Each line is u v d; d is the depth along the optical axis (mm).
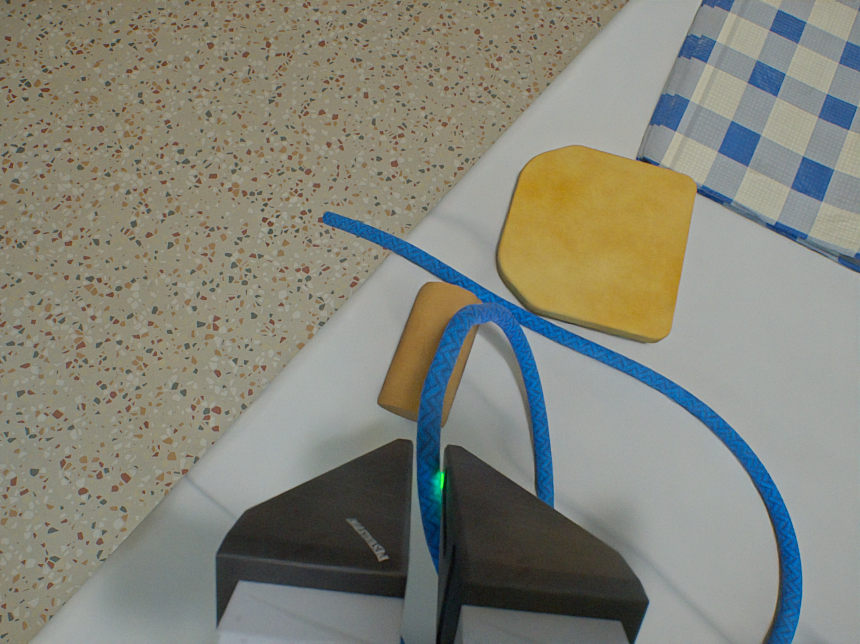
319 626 67
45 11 1097
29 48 1072
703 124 226
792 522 191
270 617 67
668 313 192
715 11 242
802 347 208
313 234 1024
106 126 1044
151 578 168
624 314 192
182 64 1094
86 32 1093
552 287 195
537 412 182
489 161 217
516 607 74
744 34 240
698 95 229
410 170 1077
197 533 173
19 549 846
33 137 1025
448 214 209
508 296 203
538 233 200
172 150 1043
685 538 186
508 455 188
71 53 1078
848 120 232
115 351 937
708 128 226
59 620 164
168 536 172
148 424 911
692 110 227
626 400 197
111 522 868
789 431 199
